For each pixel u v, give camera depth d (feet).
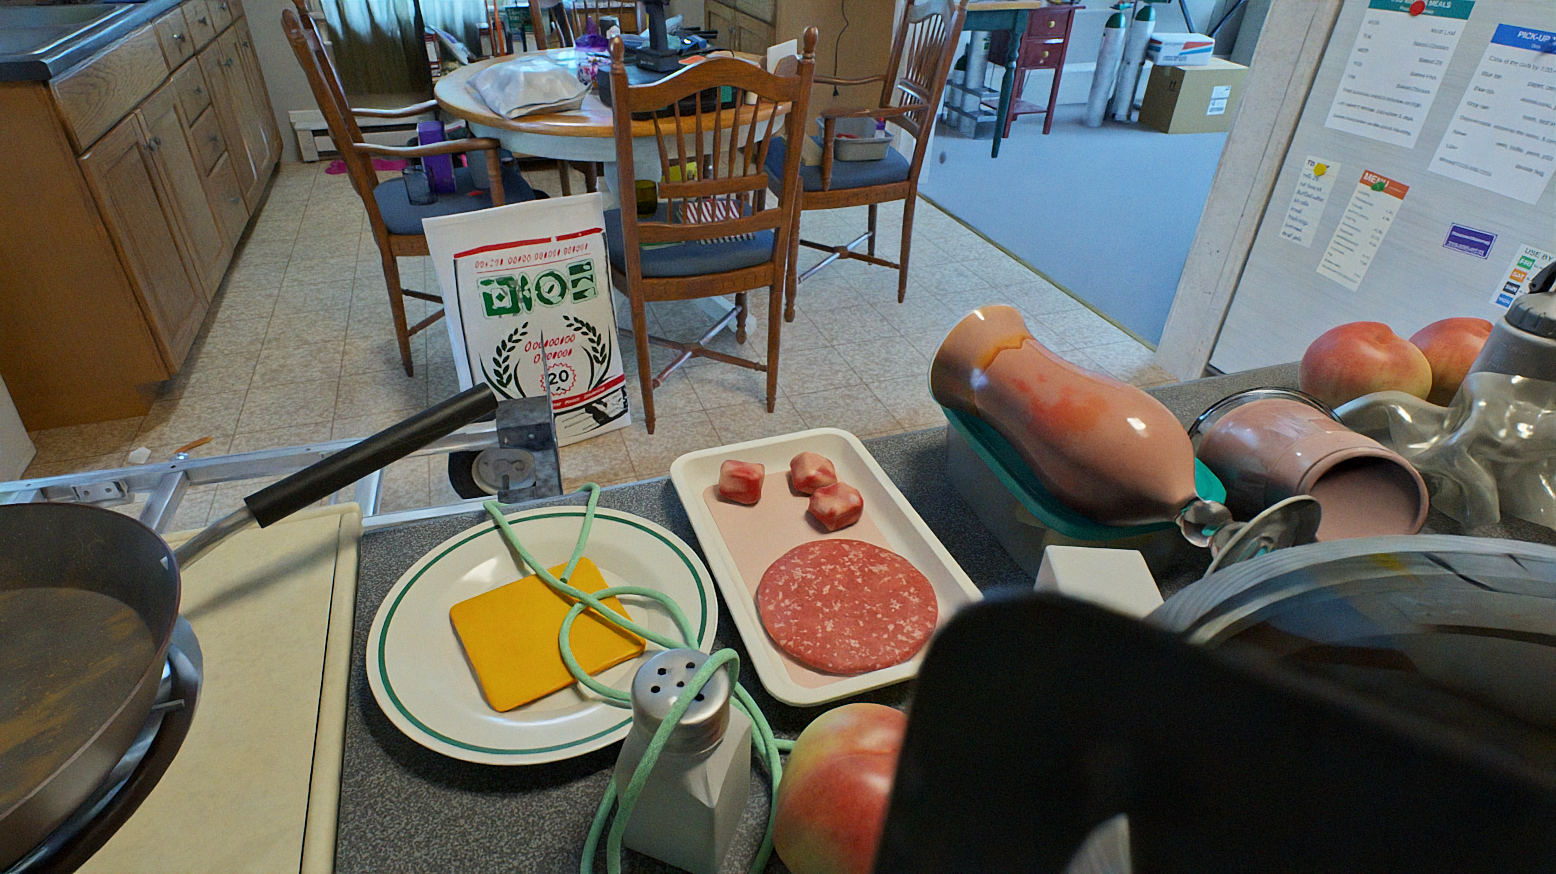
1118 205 12.586
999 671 0.225
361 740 1.374
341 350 8.666
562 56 8.908
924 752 0.244
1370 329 2.094
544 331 6.603
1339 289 6.466
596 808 1.279
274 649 1.531
